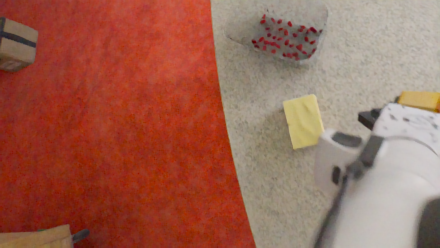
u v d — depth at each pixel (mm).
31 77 1317
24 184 1090
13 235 664
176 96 1266
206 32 1369
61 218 1041
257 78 530
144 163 1159
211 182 1137
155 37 1371
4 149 1155
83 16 1443
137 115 1237
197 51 1338
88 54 1354
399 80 523
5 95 1278
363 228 127
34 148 1165
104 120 1227
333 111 508
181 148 1186
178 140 1198
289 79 528
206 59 1323
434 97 367
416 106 371
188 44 1351
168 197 1110
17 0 1543
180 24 1390
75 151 1169
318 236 122
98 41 1379
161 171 1149
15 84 1303
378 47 544
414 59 534
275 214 450
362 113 357
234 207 1102
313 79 527
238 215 1091
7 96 1275
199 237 1052
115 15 1430
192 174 1148
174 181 1135
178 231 1058
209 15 1399
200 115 1236
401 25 557
